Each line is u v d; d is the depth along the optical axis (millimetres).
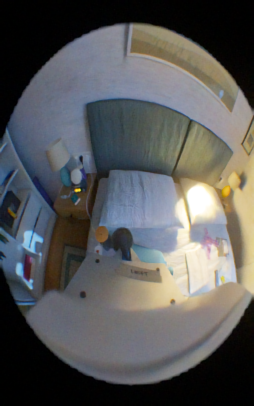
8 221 295
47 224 971
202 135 534
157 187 639
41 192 849
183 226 583
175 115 475
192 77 267
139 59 257
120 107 457
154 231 624
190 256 522
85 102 434
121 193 597
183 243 588
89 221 1012
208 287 409
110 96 440
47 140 541
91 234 571
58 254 892
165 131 569
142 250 509
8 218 296
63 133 557
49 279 690
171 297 69
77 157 753
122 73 329
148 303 63
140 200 577
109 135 593
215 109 375
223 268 463
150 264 126
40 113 333
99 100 412
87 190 784
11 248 379
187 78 294
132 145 660
